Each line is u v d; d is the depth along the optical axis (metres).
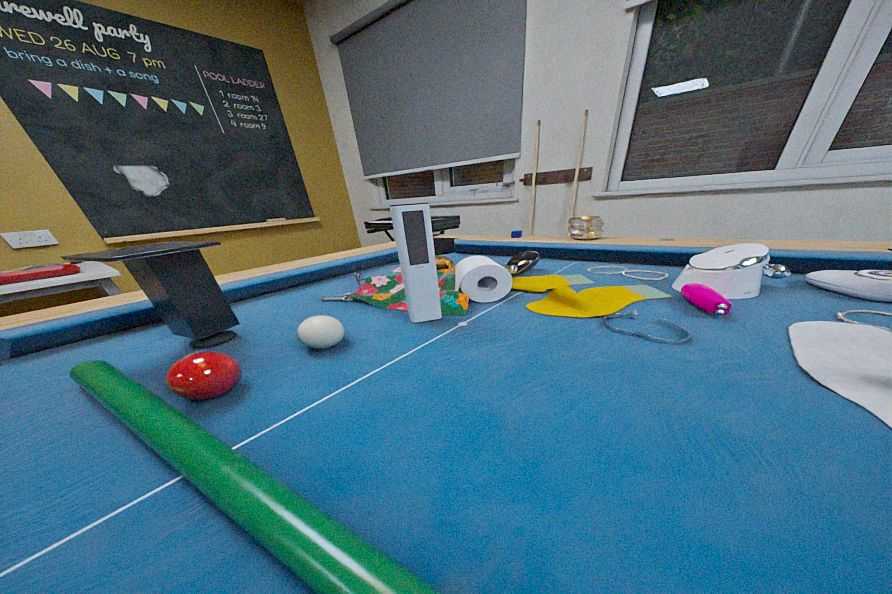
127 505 0.169
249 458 0.196
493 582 0.124
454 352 0.310
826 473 0.159
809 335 0.289
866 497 0.146
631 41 1.224
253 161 2.023
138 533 0.154
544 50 1.370
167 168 1.728
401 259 0.344
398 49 1.743
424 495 0.163
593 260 0.649
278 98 2.033
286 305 0.499
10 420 0.252
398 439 0.202
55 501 0.175
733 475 0.161
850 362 0.244
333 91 2.174
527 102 1.507
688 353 0.277
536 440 0.193
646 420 0.203
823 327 0.301
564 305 0.399
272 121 2.037
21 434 0.234
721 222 1.302
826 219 1.128
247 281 0.542
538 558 0.131
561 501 0.154
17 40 1.278
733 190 1.234
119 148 1.573
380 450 0.194
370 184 2.411
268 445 0.205
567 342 0.313
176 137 1.718
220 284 0.529
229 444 0.209
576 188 1.543
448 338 0.341
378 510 0.157
